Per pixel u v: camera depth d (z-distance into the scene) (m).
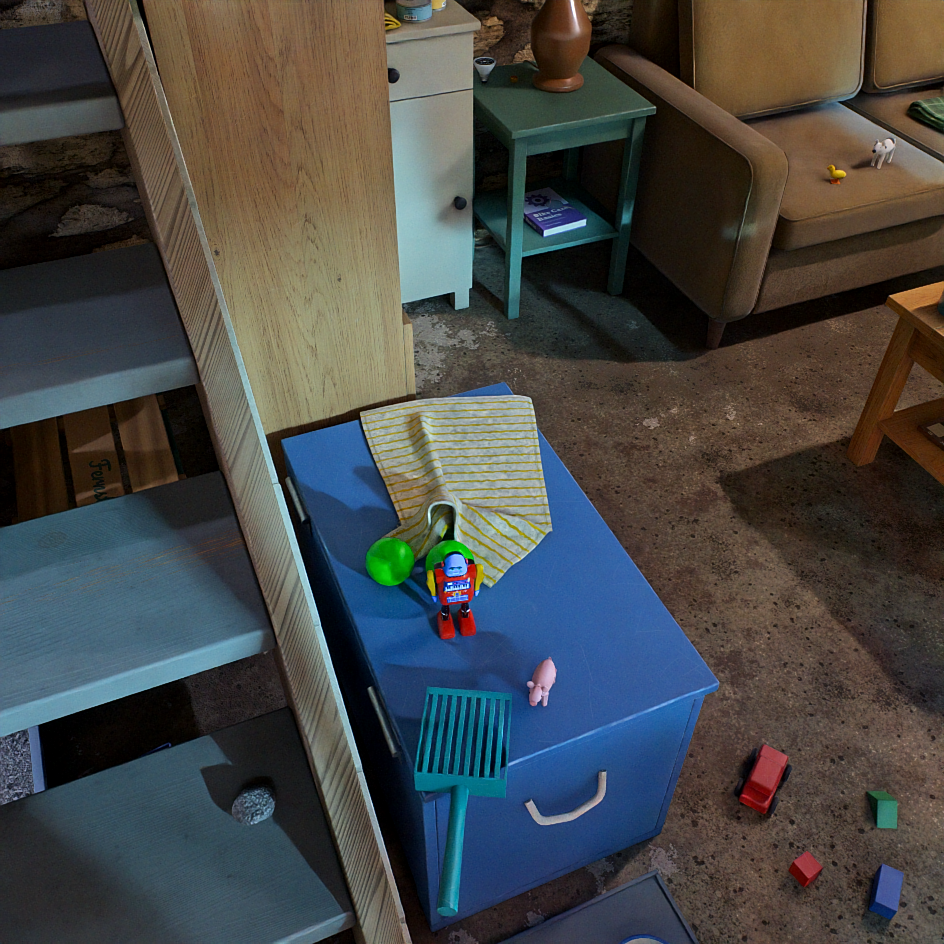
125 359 0.994
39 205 2.481
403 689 1.274
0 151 2.347
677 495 2.213
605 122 2.409
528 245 2.633
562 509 1.525
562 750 1.228
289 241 1.451
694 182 2.398
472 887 1.434
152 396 2.224
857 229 2.442
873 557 2.075
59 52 1.110
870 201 2.418
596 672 1.296
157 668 0.946
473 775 1.140
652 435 2.370
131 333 1.028
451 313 2.765
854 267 2.582
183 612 0.990
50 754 1.717
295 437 1.651
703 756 1.719
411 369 1.721
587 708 1.254
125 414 2.175
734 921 1.508
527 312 2.771
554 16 2.381
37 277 1.110
